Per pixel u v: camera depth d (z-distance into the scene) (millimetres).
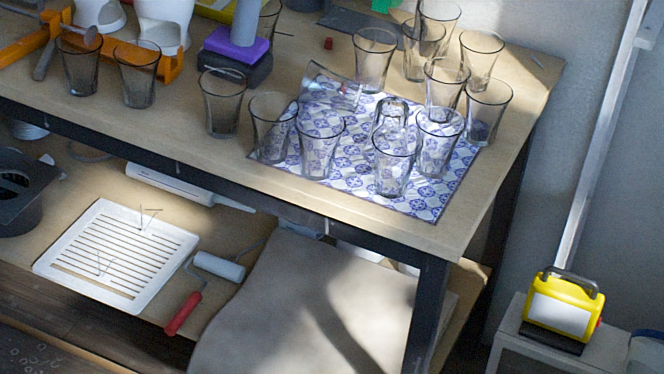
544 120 2169
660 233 2204
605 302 2369
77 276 2257
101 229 2359
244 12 1847
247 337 2131
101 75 1918
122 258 2300
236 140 1807
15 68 1915
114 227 2367
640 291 2311
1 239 2323
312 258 2276
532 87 1990
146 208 2432
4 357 2459
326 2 2091
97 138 1900
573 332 1988
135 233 2368
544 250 2359
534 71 2030
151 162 1876
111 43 1968
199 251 2291
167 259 2315
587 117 2123
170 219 2410
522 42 2089
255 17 1855
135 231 2363
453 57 2046
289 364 2093
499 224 2292
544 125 2176
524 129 1890
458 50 2065
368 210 1698
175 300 2227
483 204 1730
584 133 2146
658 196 2156
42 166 2376
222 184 1831
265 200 1808
